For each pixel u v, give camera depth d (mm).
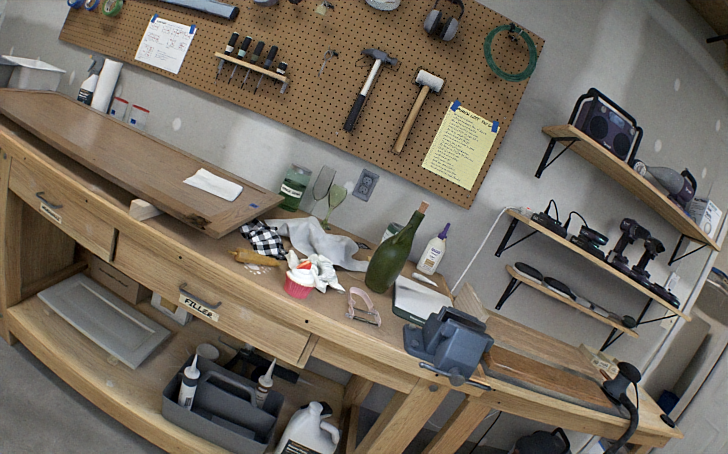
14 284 924
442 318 716
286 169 1420
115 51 1320
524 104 1300
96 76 1296
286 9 1255
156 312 1441
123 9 1271
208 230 746
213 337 1497
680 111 1223
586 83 1253
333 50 1284
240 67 1317
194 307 782
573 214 1378
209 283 765
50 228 1160
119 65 1282
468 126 1313
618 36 1186
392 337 780
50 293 1087
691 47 1136
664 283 1410
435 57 1265
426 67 1276
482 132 1313
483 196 1391
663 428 941
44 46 1344
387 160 1363
